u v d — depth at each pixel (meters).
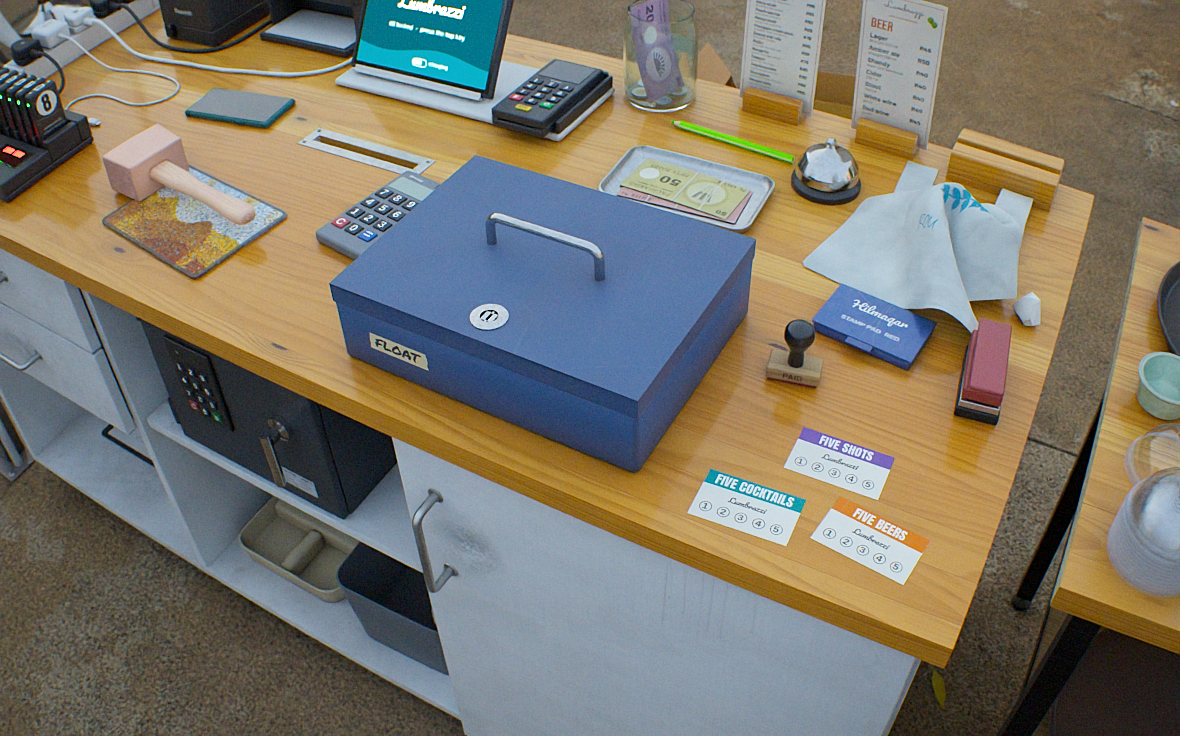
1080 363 2.124
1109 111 2.920
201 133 1.405
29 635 1.672
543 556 1.039
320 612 1.624
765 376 1.029
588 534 0.973
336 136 1.376
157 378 1.449
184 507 1.588
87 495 1.819
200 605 1.733
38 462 1.975
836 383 1.020
